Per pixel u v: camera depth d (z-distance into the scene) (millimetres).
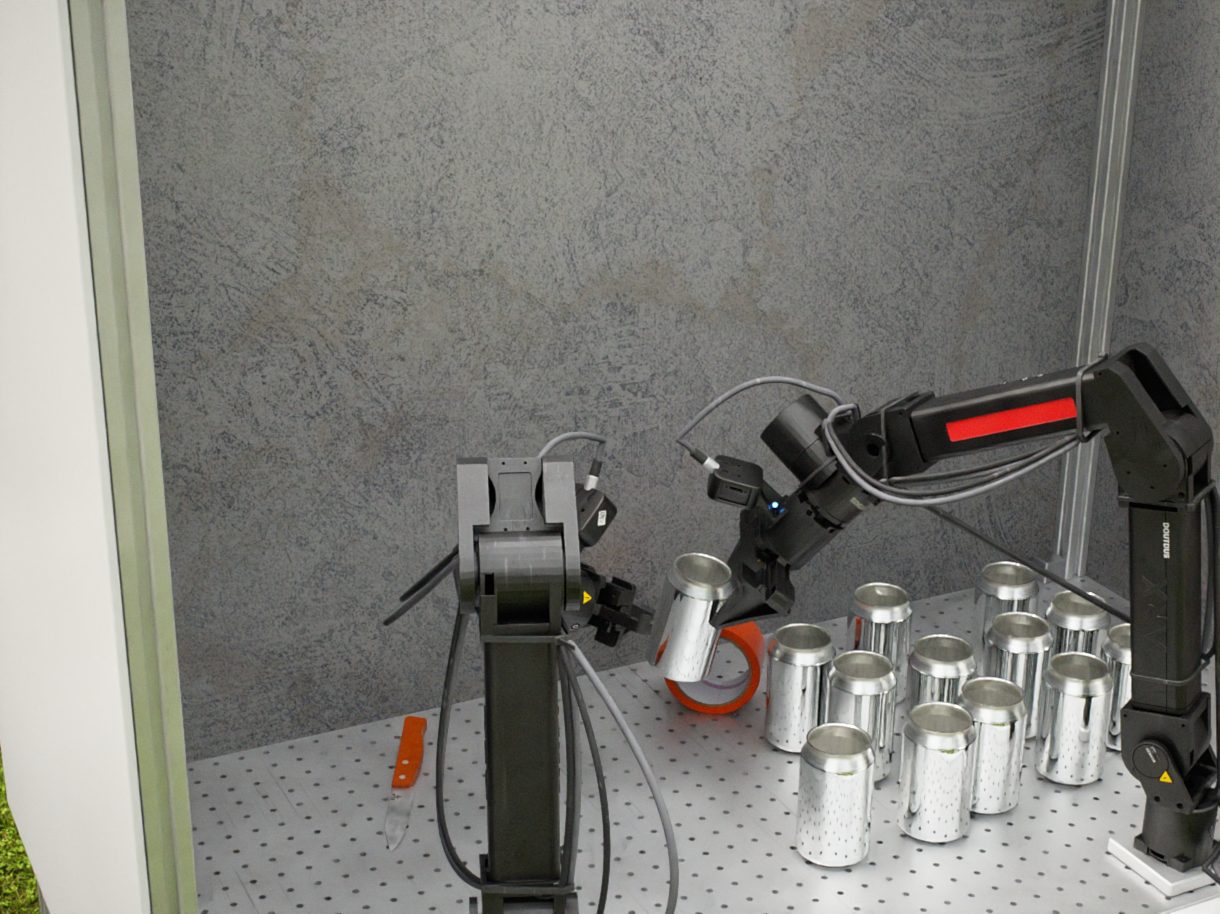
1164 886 1674
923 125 2003
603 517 1735
